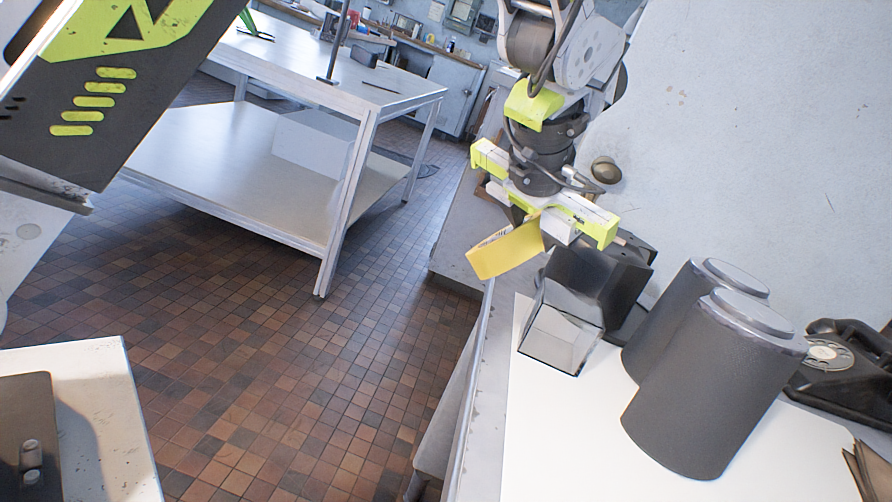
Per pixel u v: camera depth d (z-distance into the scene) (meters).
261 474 1.111
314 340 1.593
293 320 1.647
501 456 0.415
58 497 0.229
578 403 0.523
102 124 0.161
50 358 0.310
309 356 1.516
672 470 0.470
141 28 0.153
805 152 0.917
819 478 0.562
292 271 1.918
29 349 0.310
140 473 0.266
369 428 1.343
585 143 0.978
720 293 0.469
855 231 0.952
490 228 2.110
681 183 0.974
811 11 0.837
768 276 1.011
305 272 1.946
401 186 3.398
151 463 0.273
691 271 0.563
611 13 5.184
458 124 5.415
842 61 0.856
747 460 0.542
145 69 0.161
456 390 1.033
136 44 0.155
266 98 4.197
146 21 0.153
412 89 2.164
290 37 2.271
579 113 0.408
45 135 0.151
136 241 1.732
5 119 0.143
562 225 0.475
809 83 0.876
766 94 0.893
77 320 1.321
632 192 0.997
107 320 1.358
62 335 1.261
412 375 1.611
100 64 0.152
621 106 0.942
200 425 1.168
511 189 0.489
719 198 0.972
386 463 1.260
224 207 1.716
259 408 1.272
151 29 0.155
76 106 0.153
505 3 0.352
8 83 0.142
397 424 1.393
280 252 2.015
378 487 1.188
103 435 0.277
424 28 5.553
